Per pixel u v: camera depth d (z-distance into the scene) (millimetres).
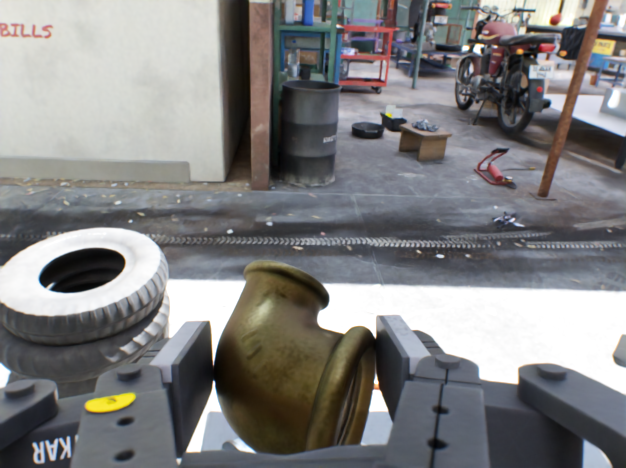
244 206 2528
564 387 84
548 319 1720
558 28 4208
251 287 147
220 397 130
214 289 1791
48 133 2654
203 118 2653
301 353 124
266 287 144
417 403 69
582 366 1498
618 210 2732
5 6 2361
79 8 2378
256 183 2728
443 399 70
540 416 85
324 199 2674
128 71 2523
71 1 2363
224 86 2712
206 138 2705
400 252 2130
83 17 2397
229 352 131
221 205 2525
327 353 123
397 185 2943
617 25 4186
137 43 2462
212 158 2761
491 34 4334
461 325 1661
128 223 2272
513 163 3494
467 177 3150
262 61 2426
